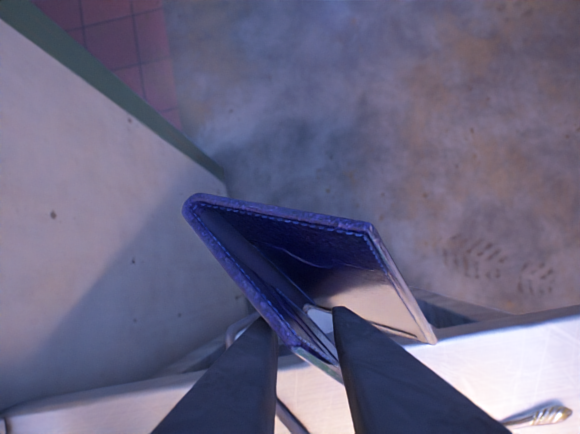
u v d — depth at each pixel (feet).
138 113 2.283
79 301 1.452
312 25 4.165
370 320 0.674
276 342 0.443
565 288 3.669
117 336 1.645
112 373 1.562
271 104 4.109
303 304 0.750
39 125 1.424
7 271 1.161
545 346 0.894
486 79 3.945
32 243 1.280
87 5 4.420
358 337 0.368
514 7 4.001
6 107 1.283
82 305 1.464
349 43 4.109
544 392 0.884
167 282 2.224
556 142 3.820
